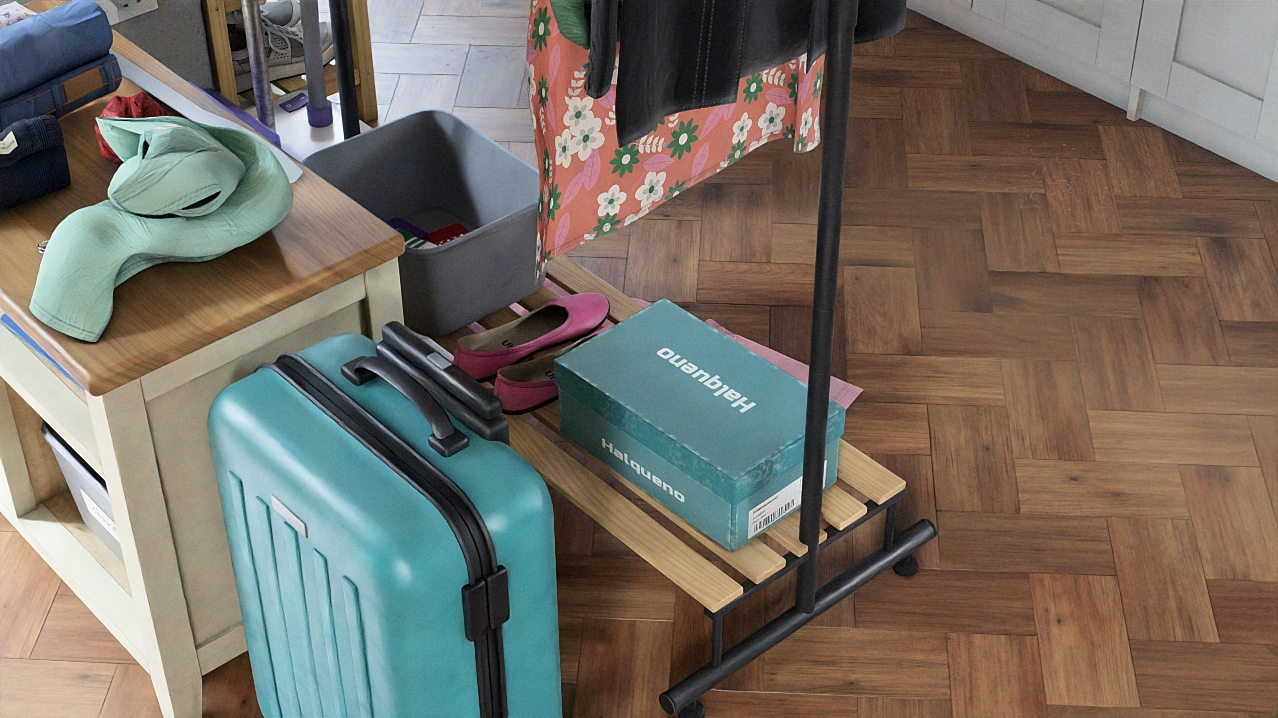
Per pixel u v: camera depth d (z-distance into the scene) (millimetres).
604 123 2074
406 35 3695
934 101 3491
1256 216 3193
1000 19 3546
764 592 2507
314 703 2080
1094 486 2666
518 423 2512
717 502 2291
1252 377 2855
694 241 3141
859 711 2344
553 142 2052
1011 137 3392
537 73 2006
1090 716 2336
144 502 2104
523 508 1871
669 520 2615
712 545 2332
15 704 2358
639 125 1913
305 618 1991
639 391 2373
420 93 3521
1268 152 3261
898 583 2518
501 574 1863
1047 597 2496
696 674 2315
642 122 1915
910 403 2811
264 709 2236
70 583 2406
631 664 2407
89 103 2395
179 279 2096
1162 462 2704
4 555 2566
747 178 3290
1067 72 3530
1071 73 3524
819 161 3332
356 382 1979
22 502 2470
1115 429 2762
